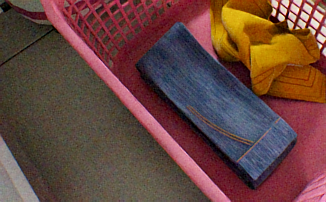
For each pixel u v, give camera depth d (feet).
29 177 1.662
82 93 2.108
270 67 1.854
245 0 2.166
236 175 1.833
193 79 1.967
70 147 1.968
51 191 1.859
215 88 1.951
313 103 1.976
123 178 1.876
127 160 1.917
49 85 2.145
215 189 1.112
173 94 1.923
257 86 1.885
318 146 1.871
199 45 1.999
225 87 1.943
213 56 2.145
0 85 2.166
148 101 2.044
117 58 2.107
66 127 2.021
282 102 1.990
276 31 2.066
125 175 1.882
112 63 2.072
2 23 2.370
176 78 1.965
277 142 1.737
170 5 2.347
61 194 1.861
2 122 1.898
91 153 1.946
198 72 1.986
